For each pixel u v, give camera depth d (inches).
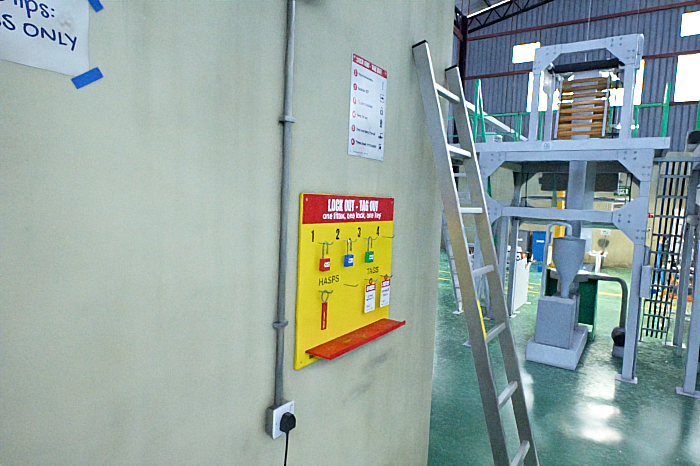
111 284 35.10
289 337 53.99
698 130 198.54
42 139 30.30
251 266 47.71
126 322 36.39
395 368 79.44
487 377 70.16
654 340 224.69
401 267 78.22
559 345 181.49
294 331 54.70
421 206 83.26
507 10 555.27
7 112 28.53
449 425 130.12
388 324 69.30
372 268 68.59
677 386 166.68
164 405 40.03
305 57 52.36
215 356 44.53
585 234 242.21
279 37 48.50
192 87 39.84
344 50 58.79
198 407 43.26
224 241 44.33
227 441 46.81
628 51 181.21
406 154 76.36
